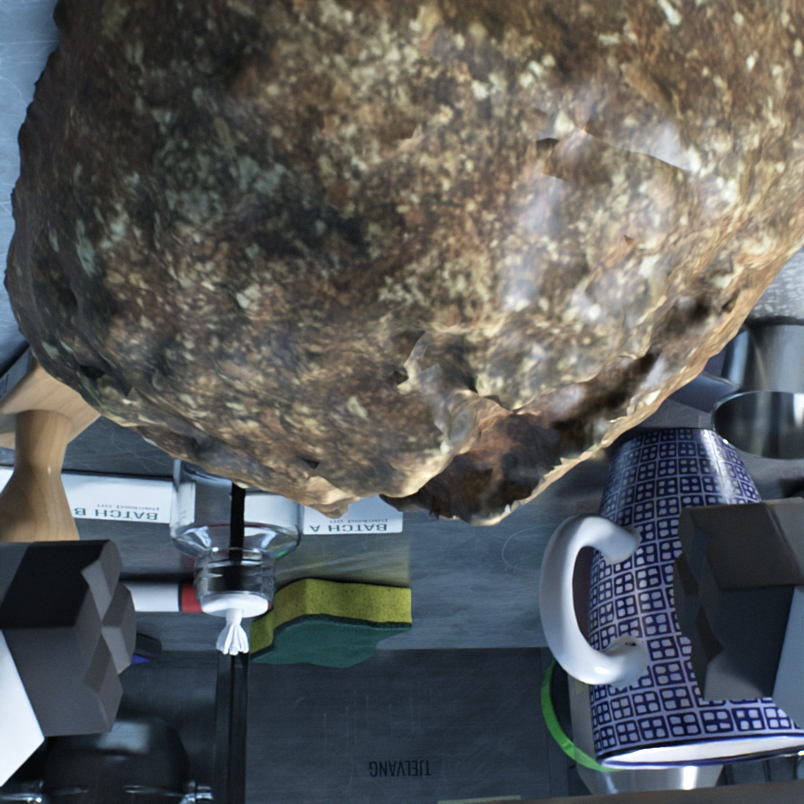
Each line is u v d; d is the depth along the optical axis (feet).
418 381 0.522
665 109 0.466
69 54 0.513
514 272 0.485
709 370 1.148
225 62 0.434
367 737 6.779
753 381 1.009
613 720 1.153
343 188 0.456
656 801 0.252
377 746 6.760
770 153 0.515
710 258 0.545
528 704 6.986
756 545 0.372
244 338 0.525
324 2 0.415
